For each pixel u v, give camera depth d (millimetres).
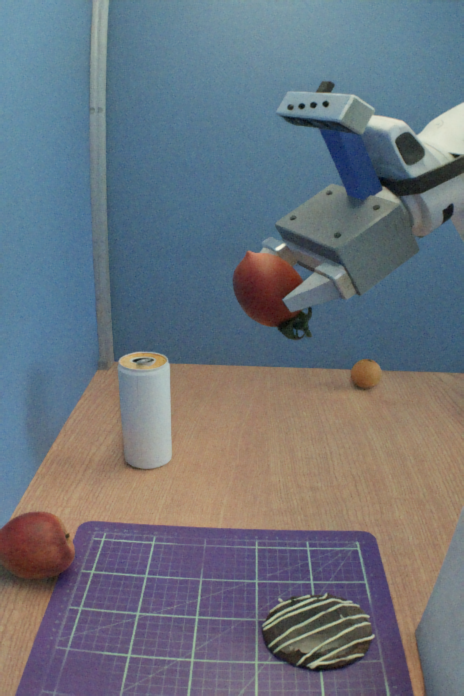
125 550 541
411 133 430
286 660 413
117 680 391
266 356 978
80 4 660
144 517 596
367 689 385
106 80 785
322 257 468
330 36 745
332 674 402
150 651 423
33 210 615
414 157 440
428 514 606
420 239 879
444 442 754
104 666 404
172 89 790
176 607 472
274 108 799
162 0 726
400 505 623
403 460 712
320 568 523
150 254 906
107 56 767
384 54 753
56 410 742
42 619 447
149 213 877
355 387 916
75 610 461
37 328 658
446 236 875
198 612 467
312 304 459
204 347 975
